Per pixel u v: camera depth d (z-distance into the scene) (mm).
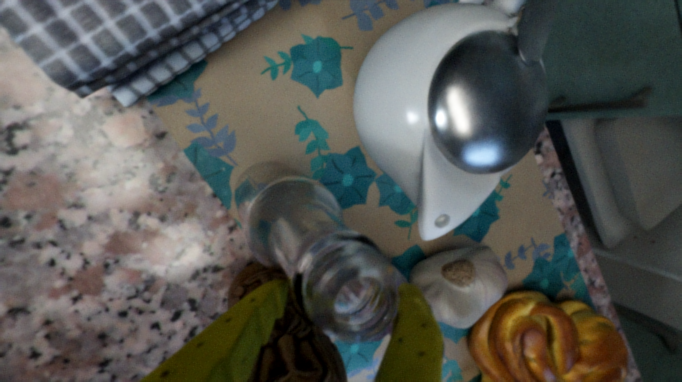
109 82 175
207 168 234
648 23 455
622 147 719
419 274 272
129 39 160
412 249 292
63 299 220
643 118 726
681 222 731
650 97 500
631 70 501
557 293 352
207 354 88
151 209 228
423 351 87
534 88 173
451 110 167
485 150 173
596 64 536
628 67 502
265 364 152
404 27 189
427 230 182
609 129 652
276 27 235
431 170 174
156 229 231
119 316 231
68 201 213
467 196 182
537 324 295
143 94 199
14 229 207
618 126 707
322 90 250
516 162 188
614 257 746
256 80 235
